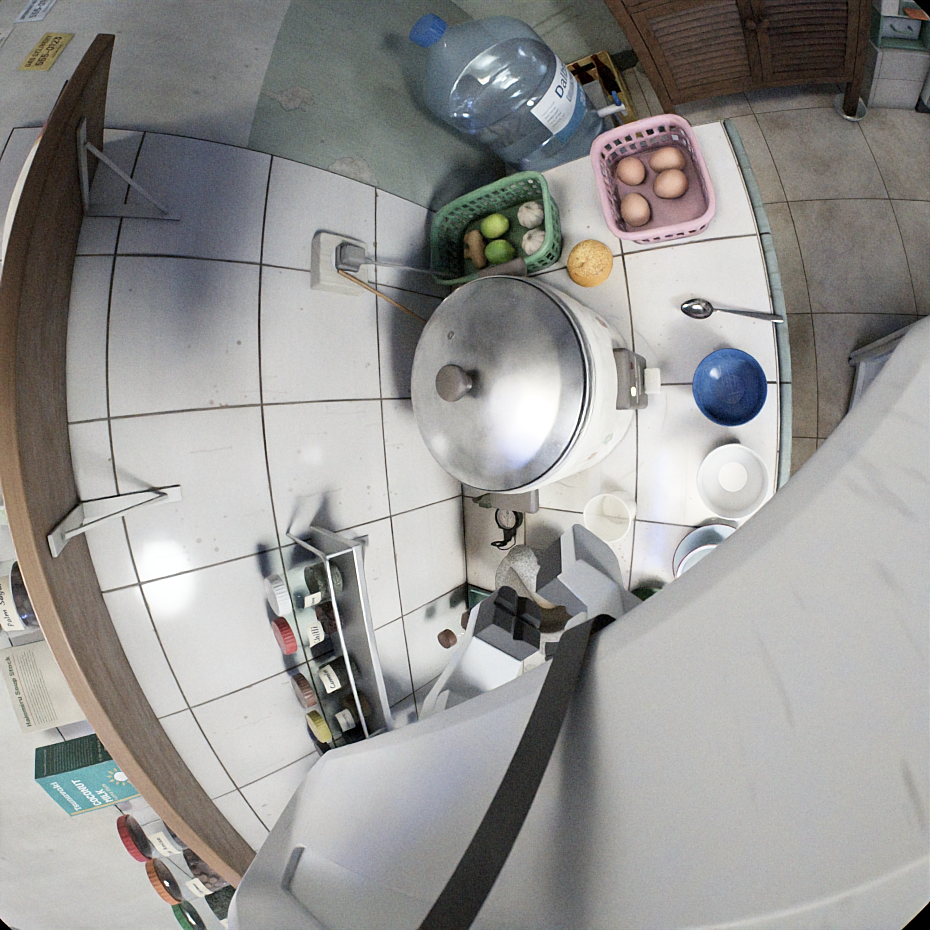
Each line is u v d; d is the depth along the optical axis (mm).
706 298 379
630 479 494
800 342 778
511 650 95
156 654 319
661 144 346
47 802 136
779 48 302
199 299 354
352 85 453
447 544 711
